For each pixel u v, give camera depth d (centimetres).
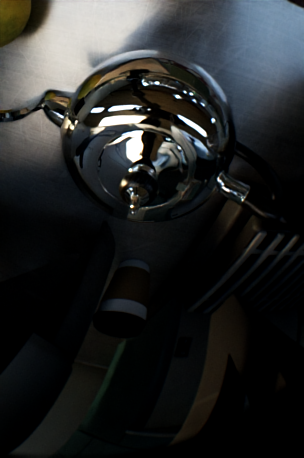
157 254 30.4
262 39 18.7
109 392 20.8
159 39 22.1
